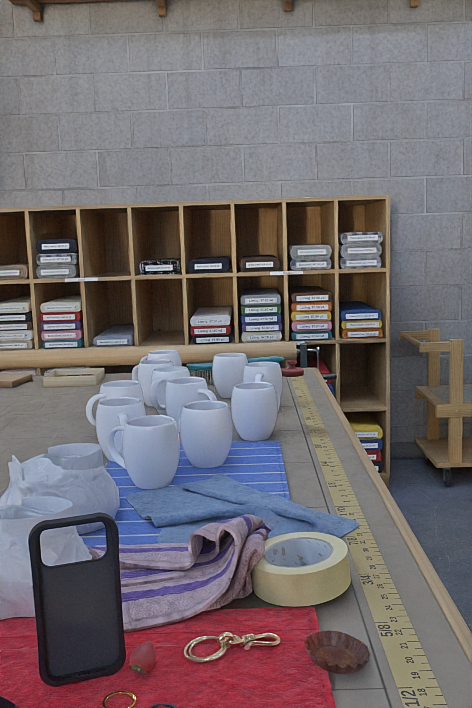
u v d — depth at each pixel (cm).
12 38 395.5
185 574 85.0
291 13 392.3
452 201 407.0
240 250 410.6
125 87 398.8
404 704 63.7
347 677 68.0
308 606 81.4
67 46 395.7
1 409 186.3
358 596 83.3
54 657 67.8
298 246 351.7
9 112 401.2
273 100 399.3
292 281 413.1
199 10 392.4
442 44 394.2
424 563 91.1
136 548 91.9
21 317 356.4
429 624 76.8
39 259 353.3
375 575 88.2
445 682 66.8
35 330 357.5
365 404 369.4
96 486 102.9
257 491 115.4
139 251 372.2
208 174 405.7
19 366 237.2
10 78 398.7
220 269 354.4
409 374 422.3
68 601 67.5
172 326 417.5
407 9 391.5
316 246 351.8
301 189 406.5
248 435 148.5
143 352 235.9
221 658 71.1
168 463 119.8
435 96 398.4
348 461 133.6
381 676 68.0
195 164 404.9
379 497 114.7
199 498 115.4
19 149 404.2
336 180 406.0
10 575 78.0
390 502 112.4
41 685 67.6
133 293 354.4
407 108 399.5
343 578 82.4
